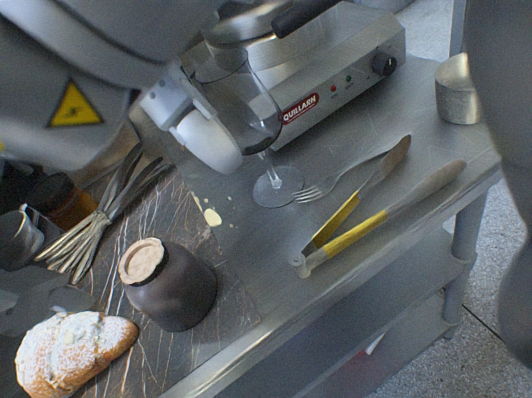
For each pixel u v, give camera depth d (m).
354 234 0.352
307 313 0.352
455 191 0.366
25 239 0.543
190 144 0.196
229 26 0.464
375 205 0.391
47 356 0.347
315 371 0.648
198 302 0.361
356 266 0.352
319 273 0.361
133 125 0.747
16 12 0.075
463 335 1.065
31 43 0.087
